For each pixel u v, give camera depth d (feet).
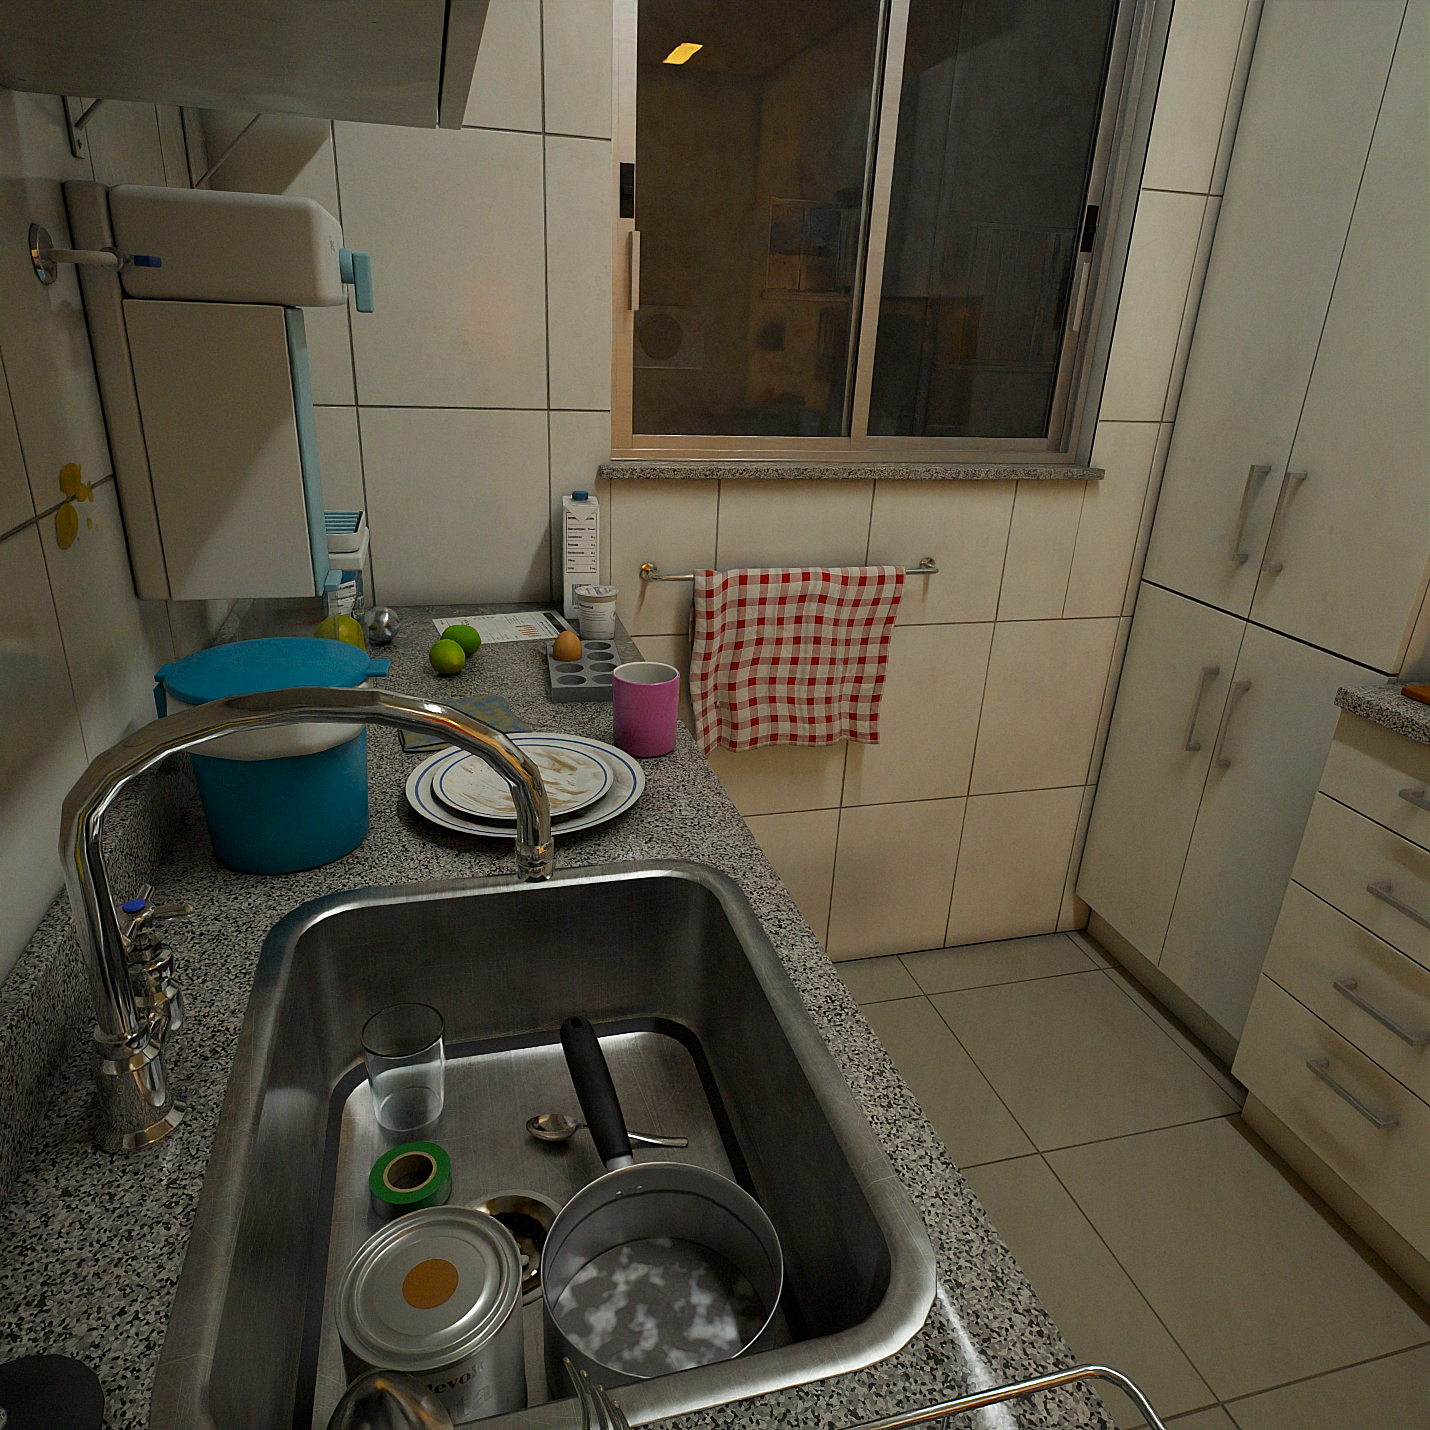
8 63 2.078
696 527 5.859
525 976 3.034
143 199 2.712
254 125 4.203
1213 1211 5.457
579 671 4.562
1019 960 7.544
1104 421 6.315
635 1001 3.170
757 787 6.652
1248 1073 5.781
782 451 5.999
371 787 3.484
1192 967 6.540
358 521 3.942
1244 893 6.069
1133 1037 6.778
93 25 1.741
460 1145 2.723
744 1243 2.340
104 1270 1.732
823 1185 2.172
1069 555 6.615
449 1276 1.942
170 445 2.952
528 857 2.006
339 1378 2.120
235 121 4.553
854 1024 2.424
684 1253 2.422
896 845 7.149
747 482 5.840
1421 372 4.793
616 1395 1.566
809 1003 2.491
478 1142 2.735
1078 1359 4.638
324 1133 2.671
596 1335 2.217
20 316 2.341
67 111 2.724
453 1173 2.635
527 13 4.691
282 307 2.897
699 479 5.755
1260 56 5.589
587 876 2.997
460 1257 1.983
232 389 2.940
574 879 2.985
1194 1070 6.498
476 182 4.896
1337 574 5.308
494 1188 2.597
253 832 2.859
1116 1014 6.999
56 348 2.556
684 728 4.102
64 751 2.447
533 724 4.067
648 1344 2.204
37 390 2.415
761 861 3.129
